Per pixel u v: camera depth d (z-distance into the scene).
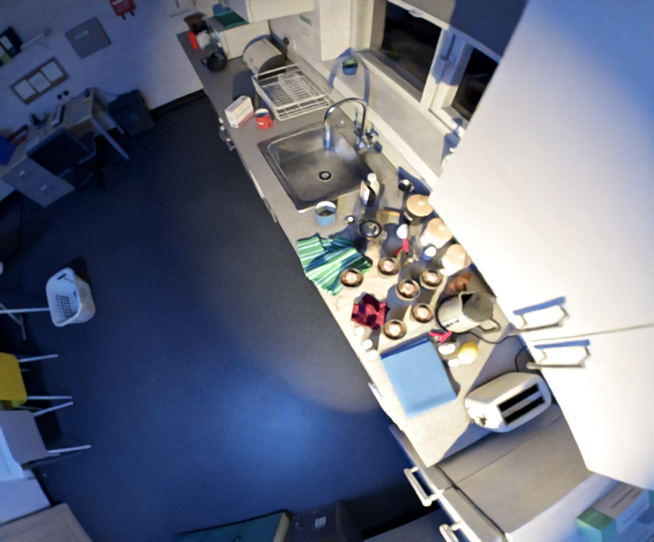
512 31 0.527
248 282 2.151
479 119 0.406
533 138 0.336
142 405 1.864
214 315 2.077
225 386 1.919
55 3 0.985
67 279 2.037
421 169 1.219
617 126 0.215
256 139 1.451
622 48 0.145
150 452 1.749
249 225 2.296
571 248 0.373
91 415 1.821
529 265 0.481
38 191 2.226
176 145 2.606
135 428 1.805
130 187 2.463
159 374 1.941
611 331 0.353
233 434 1.812
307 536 1.275
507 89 0.322
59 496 1.535
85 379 1.913
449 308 1.034
